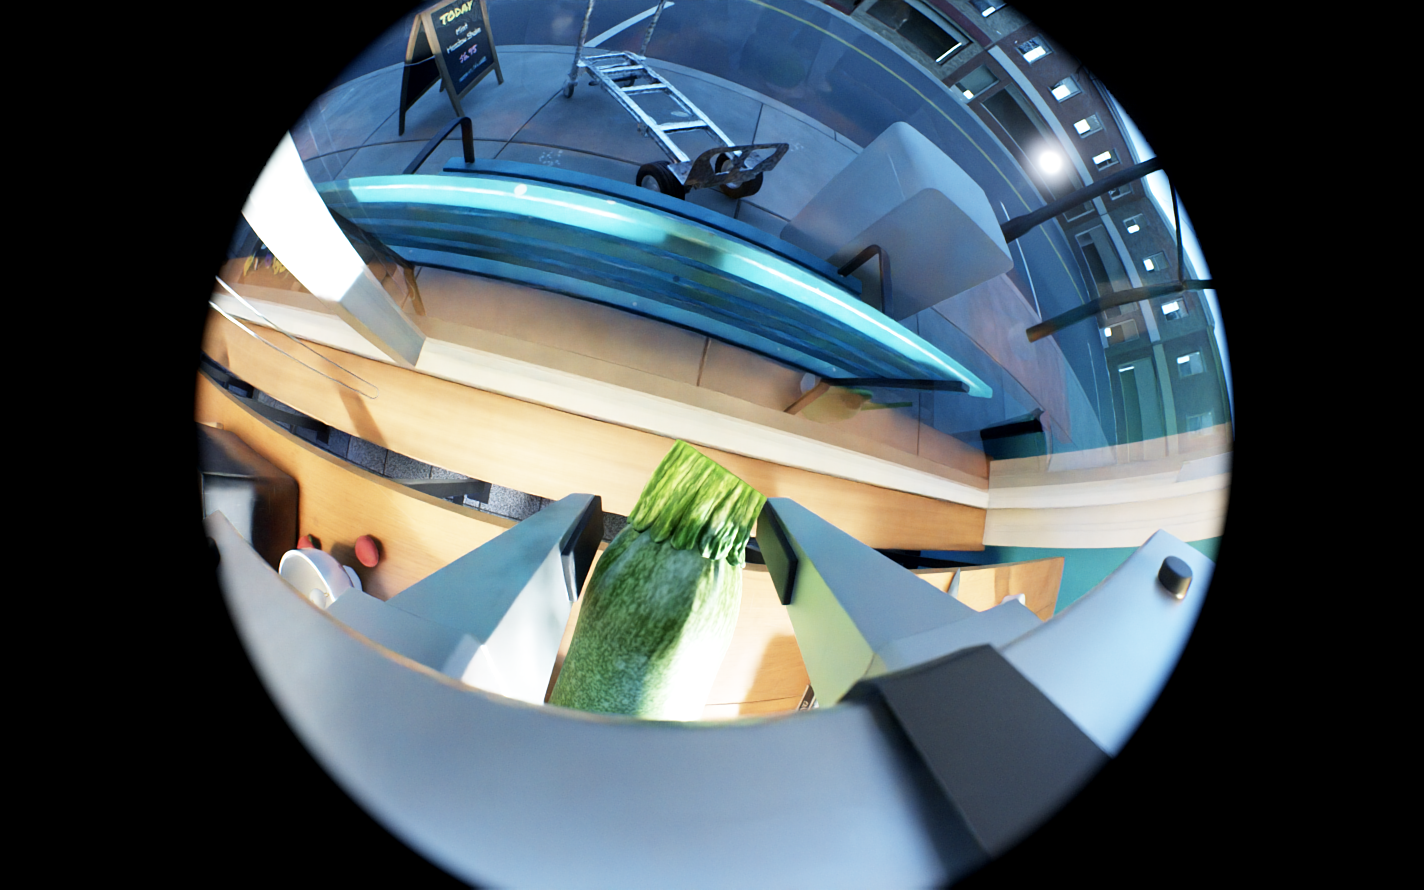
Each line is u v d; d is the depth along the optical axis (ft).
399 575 0.618
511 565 0.169
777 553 0.250
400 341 1.292
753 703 0.910
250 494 0.247
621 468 2.014
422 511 0.676
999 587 1.492
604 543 0.944
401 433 1.545
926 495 2.796
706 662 0.242
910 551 5.097
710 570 0.247
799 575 0.217
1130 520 1.467
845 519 2.519
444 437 1.656
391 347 1.220
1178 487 0.871
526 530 0.218
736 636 0.924
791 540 0.240
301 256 0.397
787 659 0.970
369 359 1.478
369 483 0.618
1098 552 2.103
